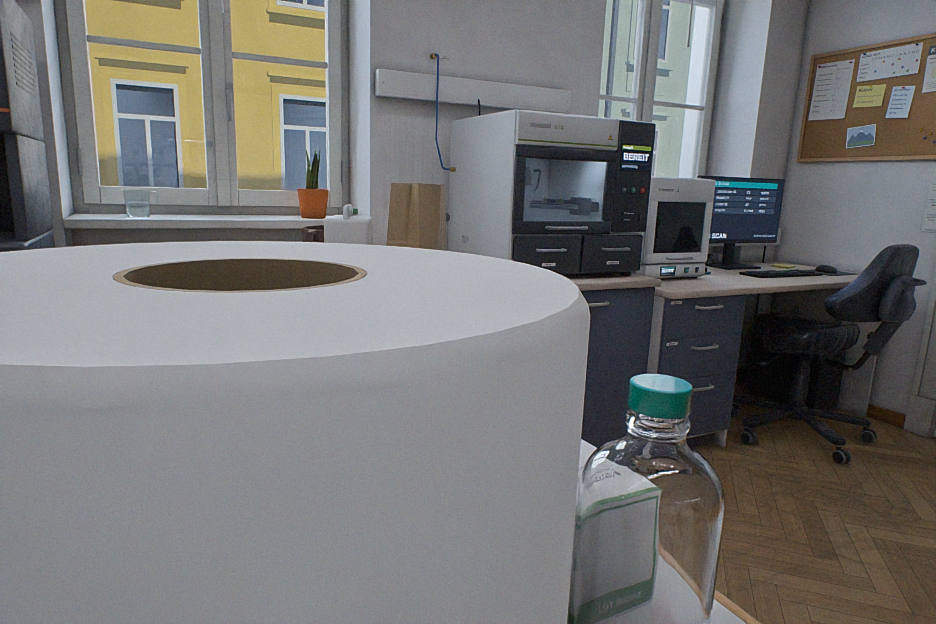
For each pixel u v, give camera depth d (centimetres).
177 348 6.0
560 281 11.1
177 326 6.8
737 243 351.4
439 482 6.6
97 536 5.4
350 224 192.6
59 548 5.4
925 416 302.4
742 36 351.3
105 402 5.2
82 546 5.4
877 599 179.0
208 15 246.1
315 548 6.0
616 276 246.6
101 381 5.3
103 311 7.4
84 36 230.1
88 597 5.5
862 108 322.0
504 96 270.8
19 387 5.2
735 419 318.4
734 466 263.4
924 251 301.0
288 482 5.8
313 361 5.8
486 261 13.6
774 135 354.4
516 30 272.7
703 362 263.6
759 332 302.2
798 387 294.4
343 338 6.5
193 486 5.5
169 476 5.4
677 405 30.0
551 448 8.2
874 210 320.9
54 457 5.3
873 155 318.5
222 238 255.9
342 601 6.2
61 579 5.5
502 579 7.7
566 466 8.9
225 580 5.7
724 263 334.5
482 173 236.3
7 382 5.2
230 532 5.7
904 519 224.3
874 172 319.7
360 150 266.7
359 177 270.5
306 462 5.8
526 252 222.9
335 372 5.8
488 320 7.7
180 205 257.5
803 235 357.3
